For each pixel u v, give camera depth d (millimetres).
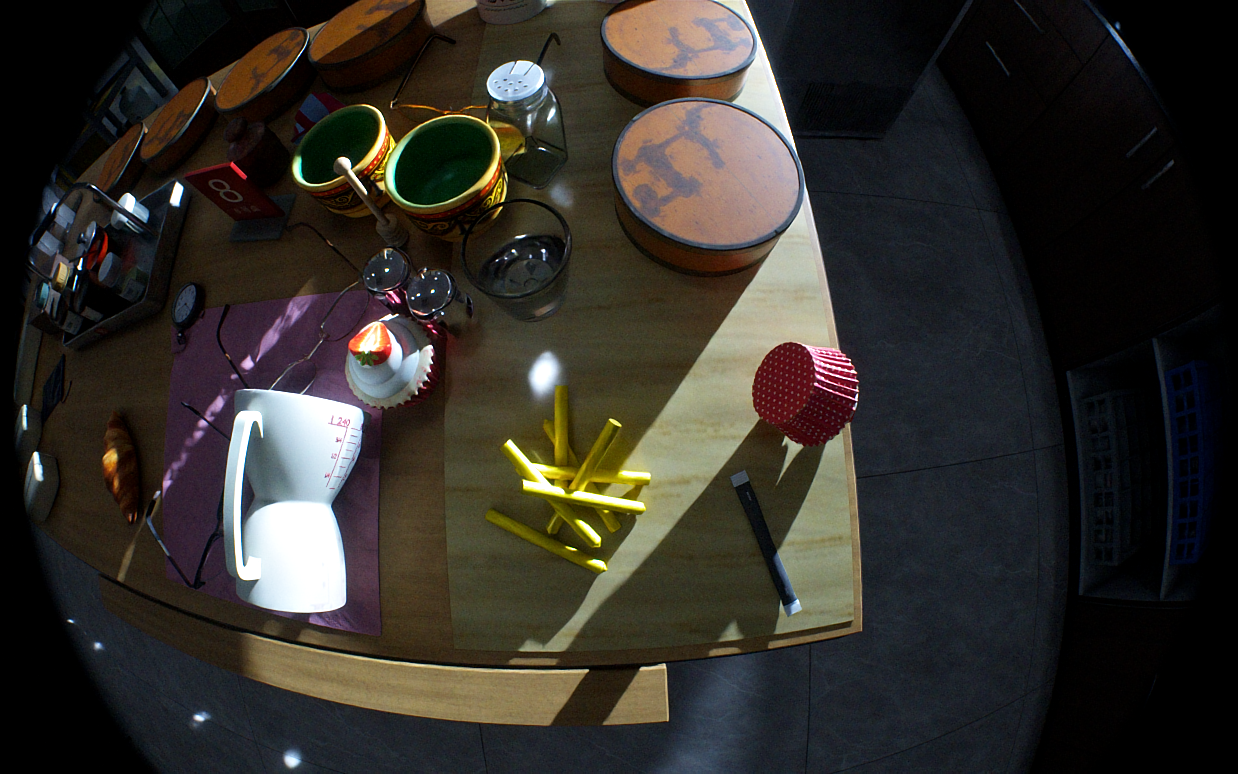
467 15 436
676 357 348
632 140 335
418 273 302
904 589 1006
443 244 368
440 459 332
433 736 923
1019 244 1222
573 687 573
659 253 347
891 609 996
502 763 913
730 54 359
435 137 327
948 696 934
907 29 816
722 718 945
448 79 410
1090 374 1007
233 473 211
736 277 362
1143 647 515
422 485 327
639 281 360
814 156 1261
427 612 308
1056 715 787
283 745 881
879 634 983
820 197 1229
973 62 1124
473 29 429
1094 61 573
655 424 337
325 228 373
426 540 319
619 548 319
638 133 336
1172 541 542
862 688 953
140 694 838
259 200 338
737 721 943
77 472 315
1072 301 958
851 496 327
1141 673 475
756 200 324
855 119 1240
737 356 348
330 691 557
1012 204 1222
